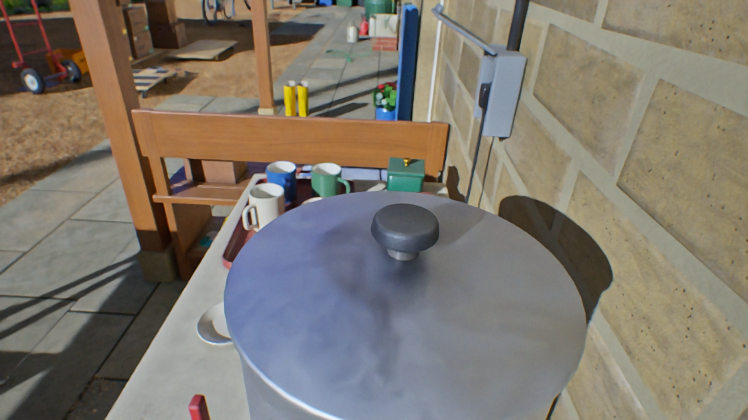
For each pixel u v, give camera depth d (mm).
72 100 4212
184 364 695
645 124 415
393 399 208
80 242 2185
